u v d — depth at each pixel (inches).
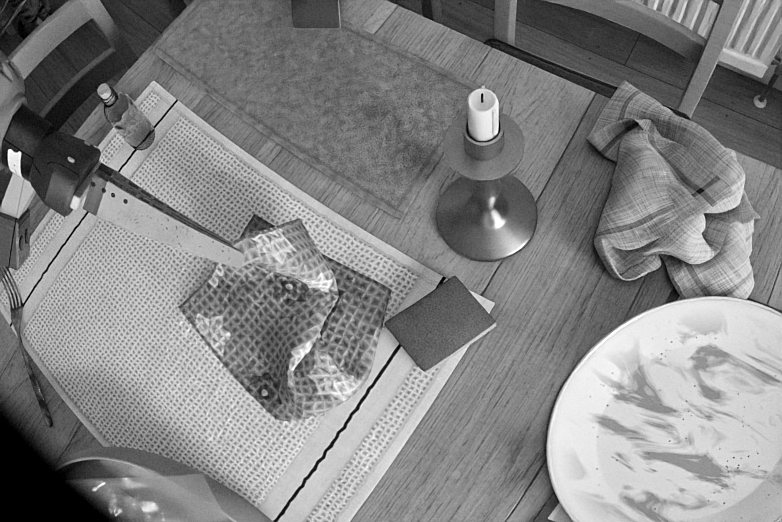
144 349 16.77
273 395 16.33
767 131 57.21
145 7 67.19
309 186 22.40
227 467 14.12
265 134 23.74
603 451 15.32
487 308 19.34
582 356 18.18
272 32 27.25
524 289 19.94
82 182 12.63
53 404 13.92
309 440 15.45
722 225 19.63
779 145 56.06
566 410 16.01
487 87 25.72
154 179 21.85
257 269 18.84
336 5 27.14
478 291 19.87
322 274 18.03
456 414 16.68
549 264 20.59
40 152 11.54
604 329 18.85
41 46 28.22
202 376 16.52
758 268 20.06
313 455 15.06
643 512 13.52
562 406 16.05
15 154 11.49
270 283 18.74
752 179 22.65
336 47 26.76
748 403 16.05
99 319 17.18
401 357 17.97
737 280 18.89
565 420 15.78
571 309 19.40
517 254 20.85
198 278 19.21
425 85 25.54
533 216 21.57
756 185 22.46
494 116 15.47
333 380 16.45
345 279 19.65
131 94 24.72
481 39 64.95
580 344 18.49
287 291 18.58
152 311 17.94
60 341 16.00
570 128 24.43
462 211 21.32
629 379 17.10
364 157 23.21
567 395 16.32
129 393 15.32
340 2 28.74
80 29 64.48
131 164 22.19
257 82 25.37
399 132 24.02
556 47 64.35
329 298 18.48
